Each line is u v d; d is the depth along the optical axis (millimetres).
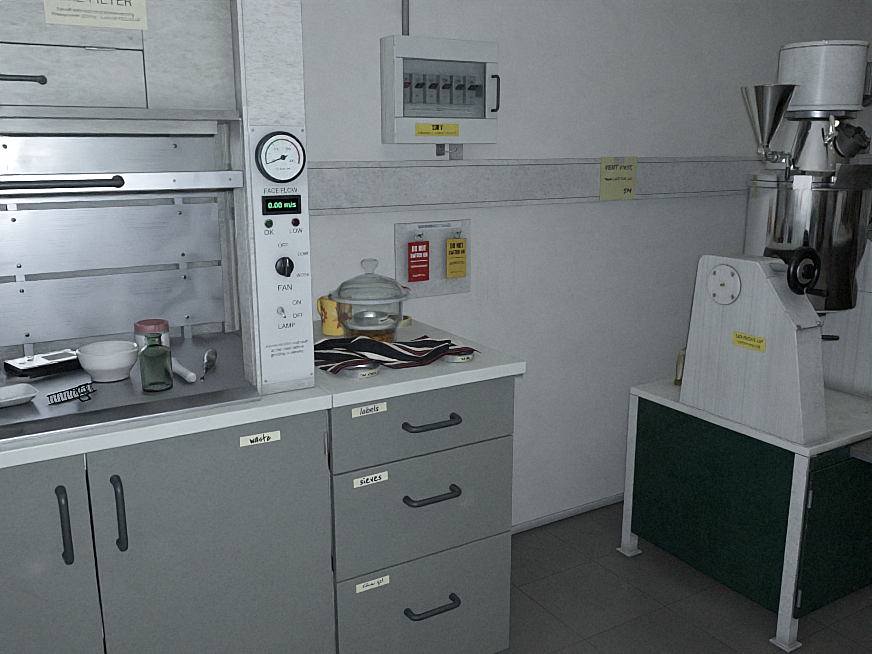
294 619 1768
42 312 1912
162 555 1582
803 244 2339
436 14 2418
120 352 1699
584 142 2809
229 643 1695
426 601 1956
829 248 2326
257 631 1725
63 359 1808
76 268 1933
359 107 2345
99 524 1506
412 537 1896
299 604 1767
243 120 1534
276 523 1699
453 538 1962
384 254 2481
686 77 3004
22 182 1328
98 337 2025
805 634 2365
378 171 2367
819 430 2211
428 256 2526
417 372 1838
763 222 2414
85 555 1503
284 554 1724
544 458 2995
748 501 2350
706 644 2318
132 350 1718
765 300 2223
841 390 2663
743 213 3318
